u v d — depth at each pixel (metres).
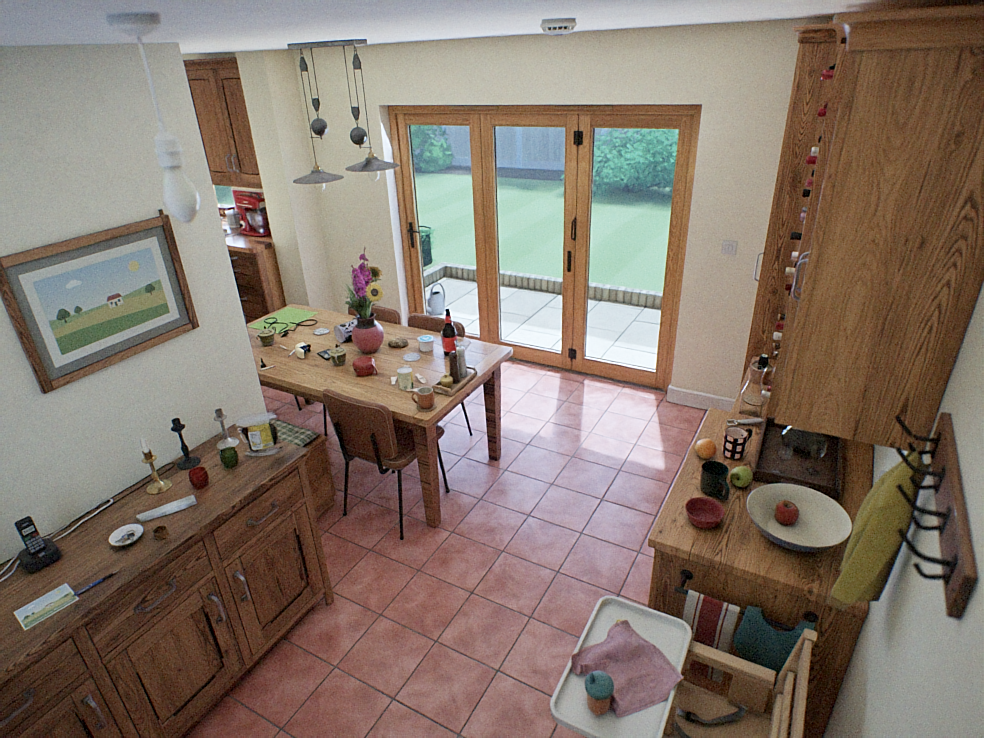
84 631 1.889
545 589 2.987
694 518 1.989
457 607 2.913
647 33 3.563
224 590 2.353
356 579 3.097
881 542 1.370
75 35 1.475
